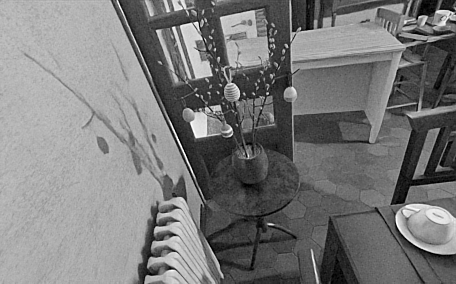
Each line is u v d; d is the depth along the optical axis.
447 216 0.772
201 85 1.339
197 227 1.150
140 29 1.129
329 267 1.112
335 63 1.744
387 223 0.882
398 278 0.757
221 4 1.081
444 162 0.979
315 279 0.524
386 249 0.825
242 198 1.154
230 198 1.167
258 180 1.142
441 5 3.541
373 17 3.852
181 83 1.333
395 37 1.905
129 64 1.071
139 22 1.109
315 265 0.548
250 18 2.358
